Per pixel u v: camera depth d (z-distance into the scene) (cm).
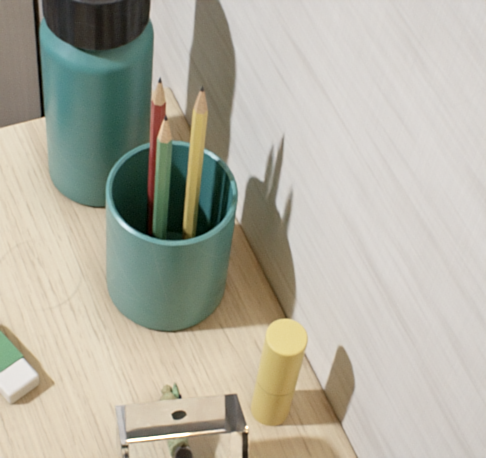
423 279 51.7
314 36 55.5
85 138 68.4
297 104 59.9
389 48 48.7
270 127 64.5
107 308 69.8
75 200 73.6
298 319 68.9
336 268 61.0
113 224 63.3
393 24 47.8
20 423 65.0
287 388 62.8
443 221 48.4
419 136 48.3
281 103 61.9
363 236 56.6
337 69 54.1
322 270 63.0
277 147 64.3
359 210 56.2
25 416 65.3
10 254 71.4
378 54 49.8
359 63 51.8
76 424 65.3
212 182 67.2
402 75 48.3
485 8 41.1
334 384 66.2
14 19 116.3
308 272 65.1
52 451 64.2
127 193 67.6
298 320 69.0
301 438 66.0
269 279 71.9
